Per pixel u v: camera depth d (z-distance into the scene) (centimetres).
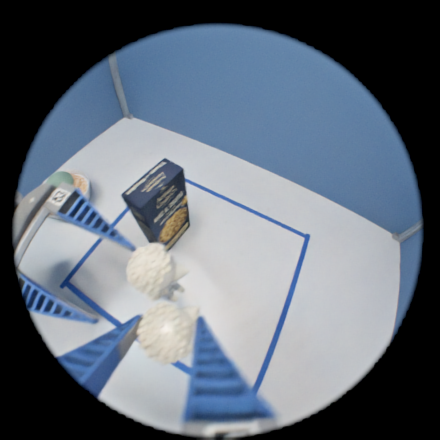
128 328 12.1
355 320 40.5
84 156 57.6
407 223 47.6
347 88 32.1
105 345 10.4
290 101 40.8
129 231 46.4
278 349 36.7
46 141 45.5
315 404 31.3
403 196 42.7
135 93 59.2
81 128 55.1
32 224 16.4
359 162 43.5
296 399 32.0
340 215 55.2
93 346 9.6
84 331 34.6
